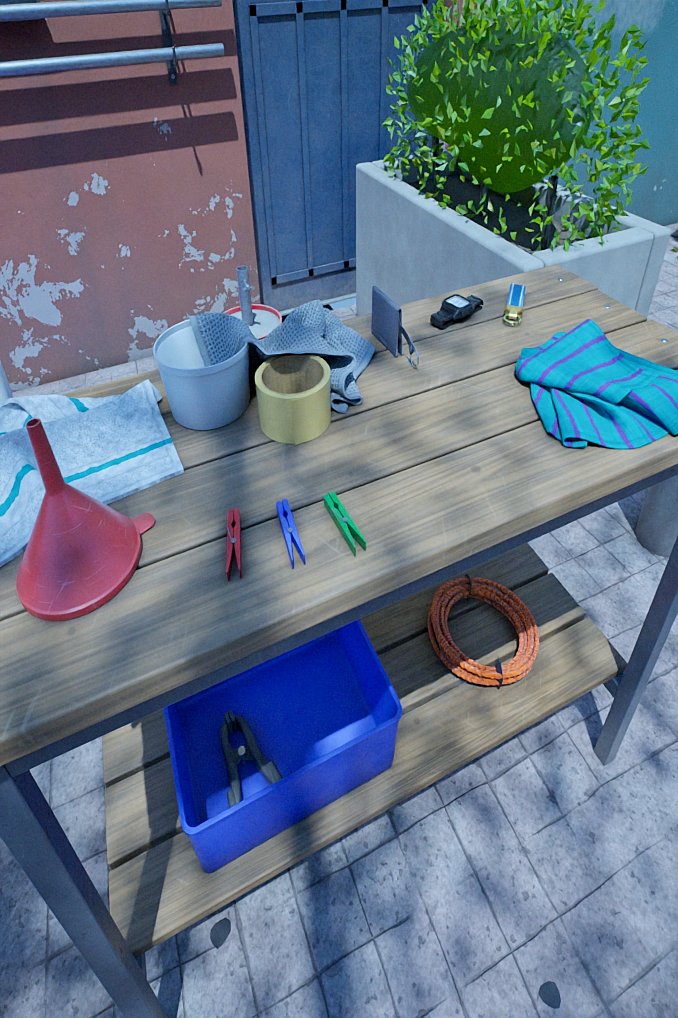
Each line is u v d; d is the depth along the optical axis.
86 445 0.617
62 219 1.928
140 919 0.743
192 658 0.434
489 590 1.077
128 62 1.728
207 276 2.230
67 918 0.547
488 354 0.754
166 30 1.800
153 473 0.589
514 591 1.108
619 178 1.436
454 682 0.975
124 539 0.497
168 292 2.195
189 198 2.068
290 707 0.946
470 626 1.053
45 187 1.864
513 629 1.045
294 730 0.917
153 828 0.822
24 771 0.432
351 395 0.667
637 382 0.659
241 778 0.865
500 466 0.584
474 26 1.650
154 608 0.468
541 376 0.671
